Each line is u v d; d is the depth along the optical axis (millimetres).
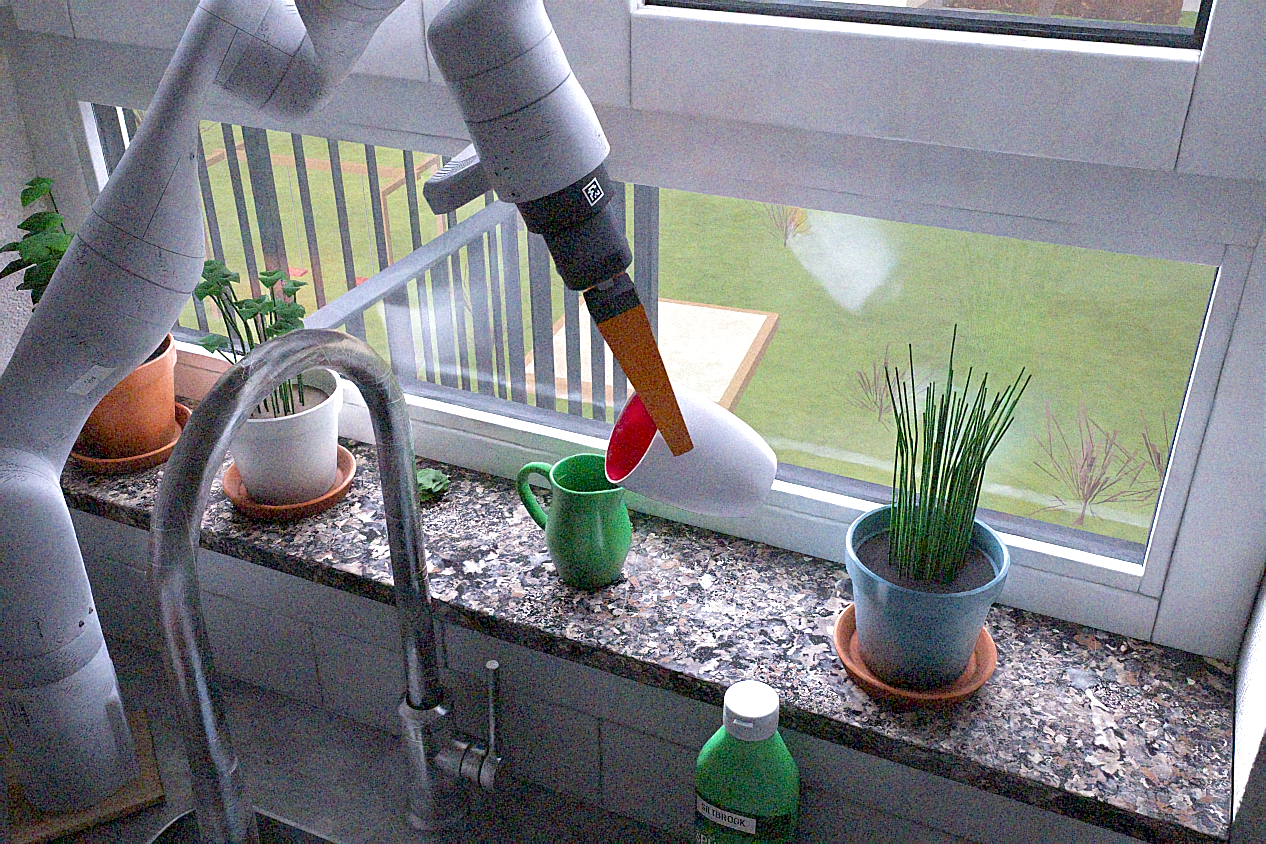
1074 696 910
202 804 763
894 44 818
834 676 929
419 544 918
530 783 1092
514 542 1083
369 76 1033
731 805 890
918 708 894
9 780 1087
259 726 1157
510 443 1162
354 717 1165
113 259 891
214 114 1130
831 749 922
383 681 1118
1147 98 768
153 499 1147
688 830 1034
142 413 1172
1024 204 850
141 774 1091
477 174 737
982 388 805
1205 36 743
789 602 1007
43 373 934
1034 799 843
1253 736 802
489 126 687
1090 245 848
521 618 991
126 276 895
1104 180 821
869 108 845
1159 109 768
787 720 907
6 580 933
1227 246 812
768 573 1042
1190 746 866
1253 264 807
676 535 1092
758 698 865
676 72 892
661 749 1001
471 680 1064
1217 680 925
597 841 1035
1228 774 843
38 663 977
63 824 1043
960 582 883
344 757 1121
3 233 1242
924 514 879
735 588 1024
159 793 1072
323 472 1123
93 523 1196
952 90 816
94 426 1167
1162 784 835
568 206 715
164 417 1199
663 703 976
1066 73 781
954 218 880
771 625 982
